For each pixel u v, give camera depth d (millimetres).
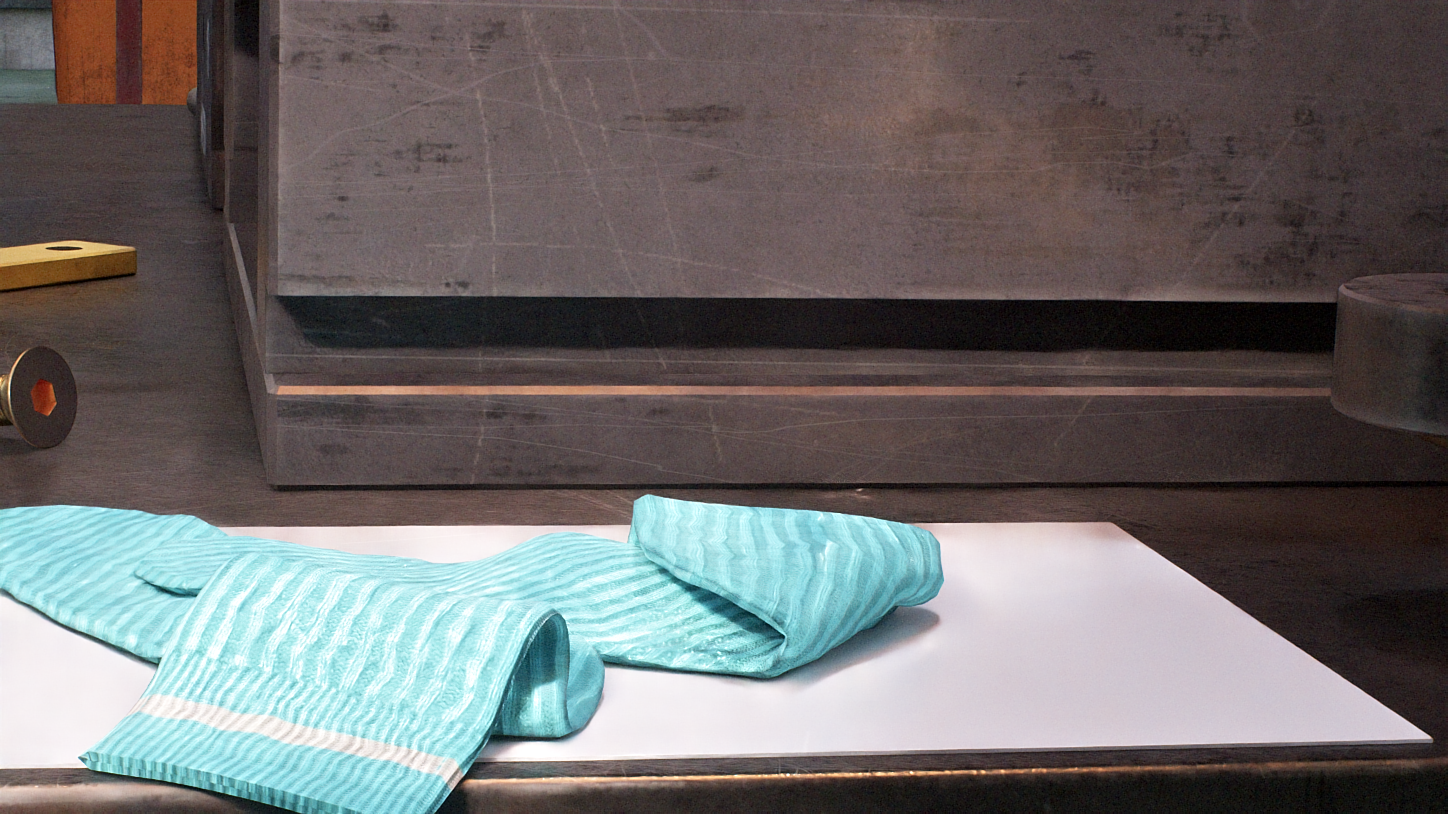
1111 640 689
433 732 581
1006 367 887
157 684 593
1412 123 864
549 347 867
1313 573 768
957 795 587
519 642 594
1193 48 850
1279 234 865
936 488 868
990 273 856
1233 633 698
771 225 844
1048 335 887
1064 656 673
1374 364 695
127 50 3516
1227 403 873
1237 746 606
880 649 676
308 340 858
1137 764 593
